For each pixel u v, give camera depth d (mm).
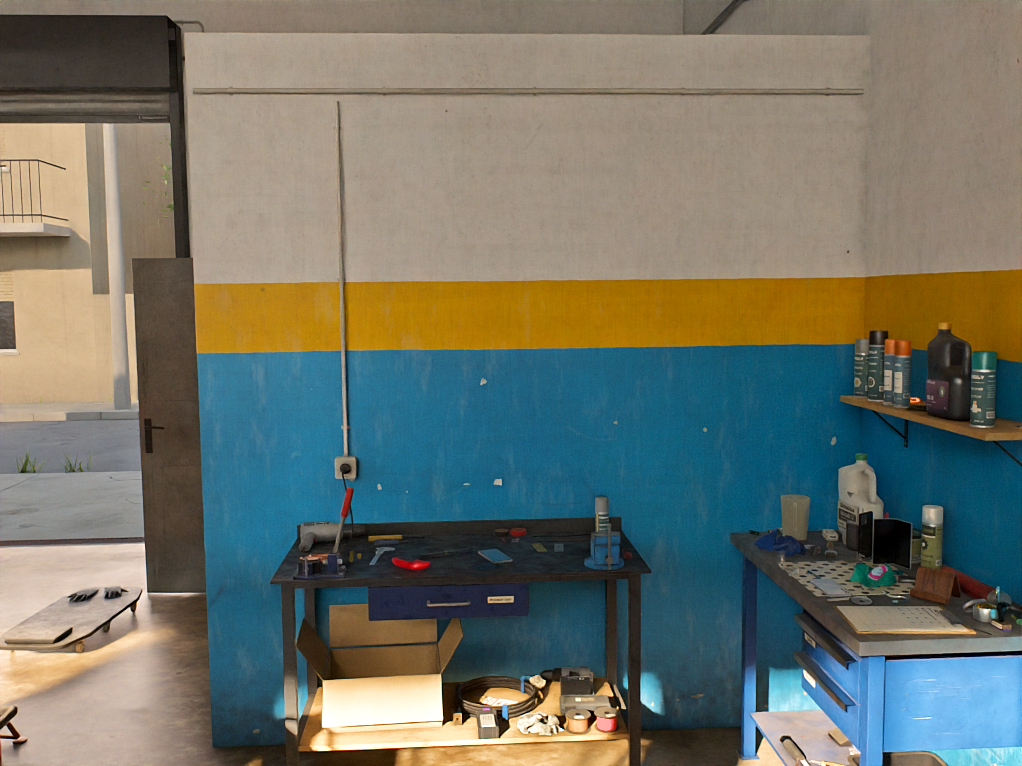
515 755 3832
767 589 4016
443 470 3891
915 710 2696
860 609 2833
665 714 4037
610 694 3778
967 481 3171
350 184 3771
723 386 3931
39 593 6020
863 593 2997
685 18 6795
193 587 5965
